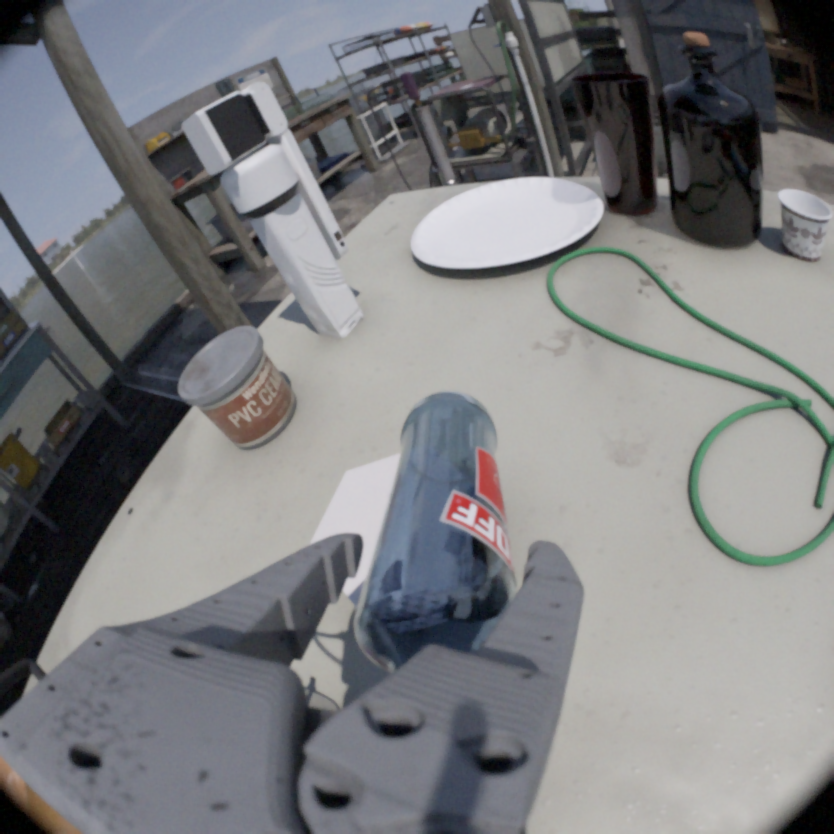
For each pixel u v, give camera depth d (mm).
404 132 4495
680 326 294
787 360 235
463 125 1959
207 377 332
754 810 83
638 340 300
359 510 220
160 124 2600
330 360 416
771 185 1801
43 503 2267
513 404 304
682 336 287
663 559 198
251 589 79
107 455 2256
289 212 344
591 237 409
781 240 311
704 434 233
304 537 291
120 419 2304
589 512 233
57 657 282
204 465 382
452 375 344
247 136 294
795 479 186
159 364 2765
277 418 363
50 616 1535
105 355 2690
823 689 107
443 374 349
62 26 536
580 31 3293
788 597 151
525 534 239
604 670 174
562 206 465
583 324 327
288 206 341
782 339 247
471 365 344
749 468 206
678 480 222
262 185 310
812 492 176
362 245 575
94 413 2150
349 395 372
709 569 183
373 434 332
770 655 138
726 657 150
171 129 2692
